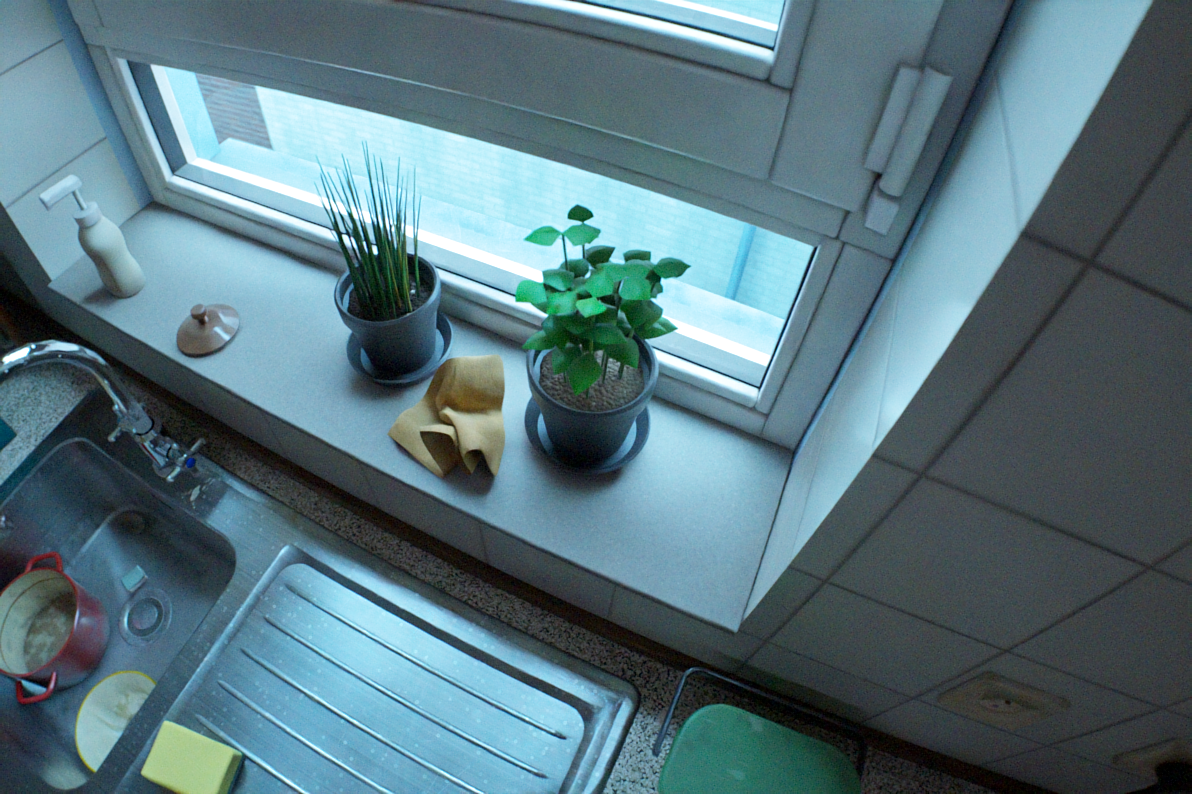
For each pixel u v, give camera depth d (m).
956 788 0.598
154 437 0.719
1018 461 0.283
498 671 0.667
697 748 0.484
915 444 0.306
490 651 0.674
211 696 0.614
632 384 0.586
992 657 0.420
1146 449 0.242
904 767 0.614
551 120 0.497
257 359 0.687
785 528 0.524
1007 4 0.301
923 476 0.320
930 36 0.335
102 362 0.623
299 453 0.735
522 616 0.704
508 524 0.588
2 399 0.819
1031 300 0.224
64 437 0.788
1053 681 0.410
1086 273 0.205
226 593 0.683
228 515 0.744
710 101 0.409
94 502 0.863
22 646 0.740
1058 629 0.362
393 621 0.691
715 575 0.570
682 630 0.616
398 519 0.737
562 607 0.686
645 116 0.438
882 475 0.333
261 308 0.736
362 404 0.660
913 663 0.475
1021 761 0.540
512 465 0.628
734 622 0.543
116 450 0.784
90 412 0.818
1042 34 0.236
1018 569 0.338
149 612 0.811
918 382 0.283
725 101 0.405
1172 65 0.146
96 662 0.748
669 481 0.628
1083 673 0.386
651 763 0.613
